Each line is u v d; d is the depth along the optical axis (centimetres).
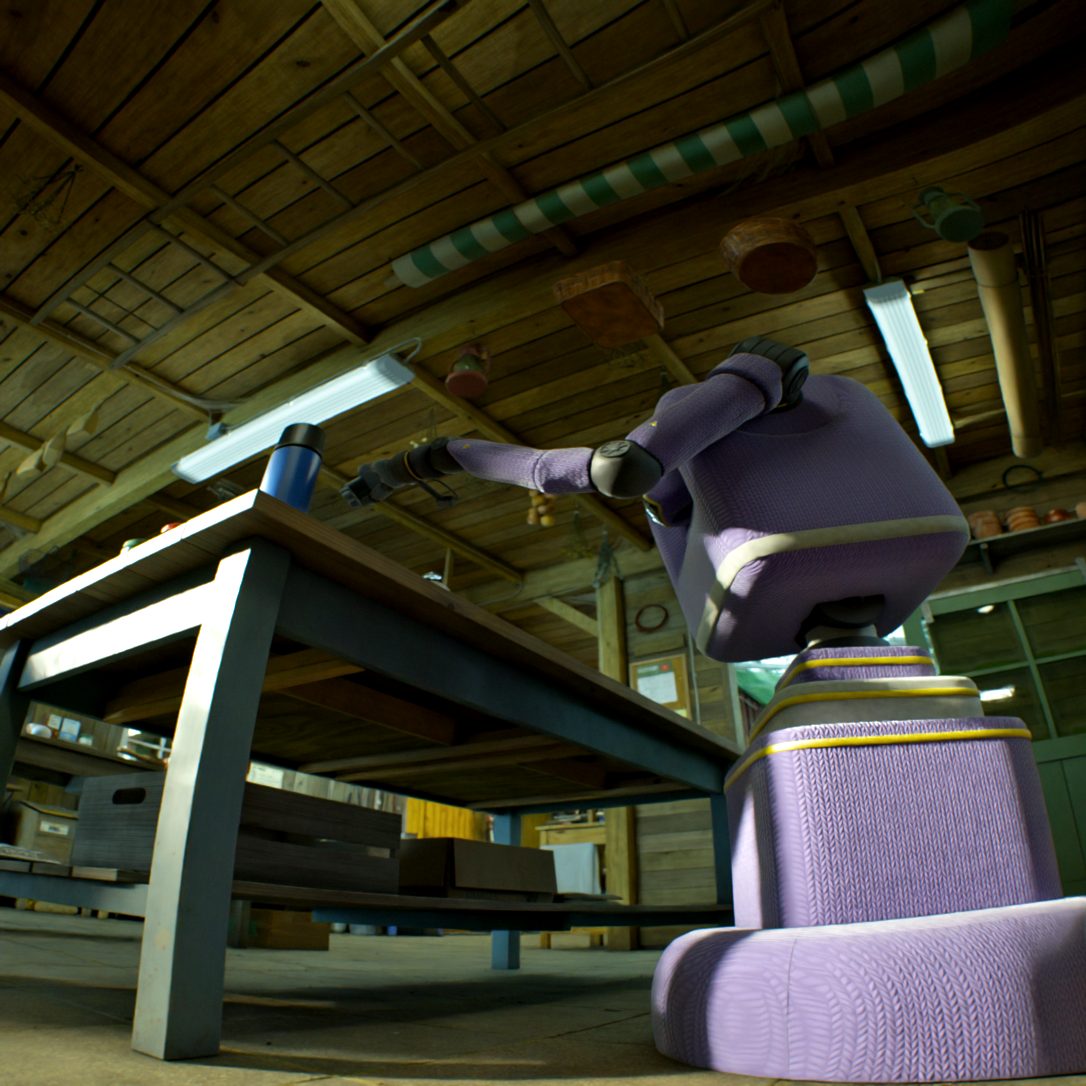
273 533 93.1
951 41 139.4
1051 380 268.9
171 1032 59.6
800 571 91.8
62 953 149.3
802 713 86.3
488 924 140.2
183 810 73.3
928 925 60.7
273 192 200.3
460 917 144.2
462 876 143.7
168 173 187.7
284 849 109.4
